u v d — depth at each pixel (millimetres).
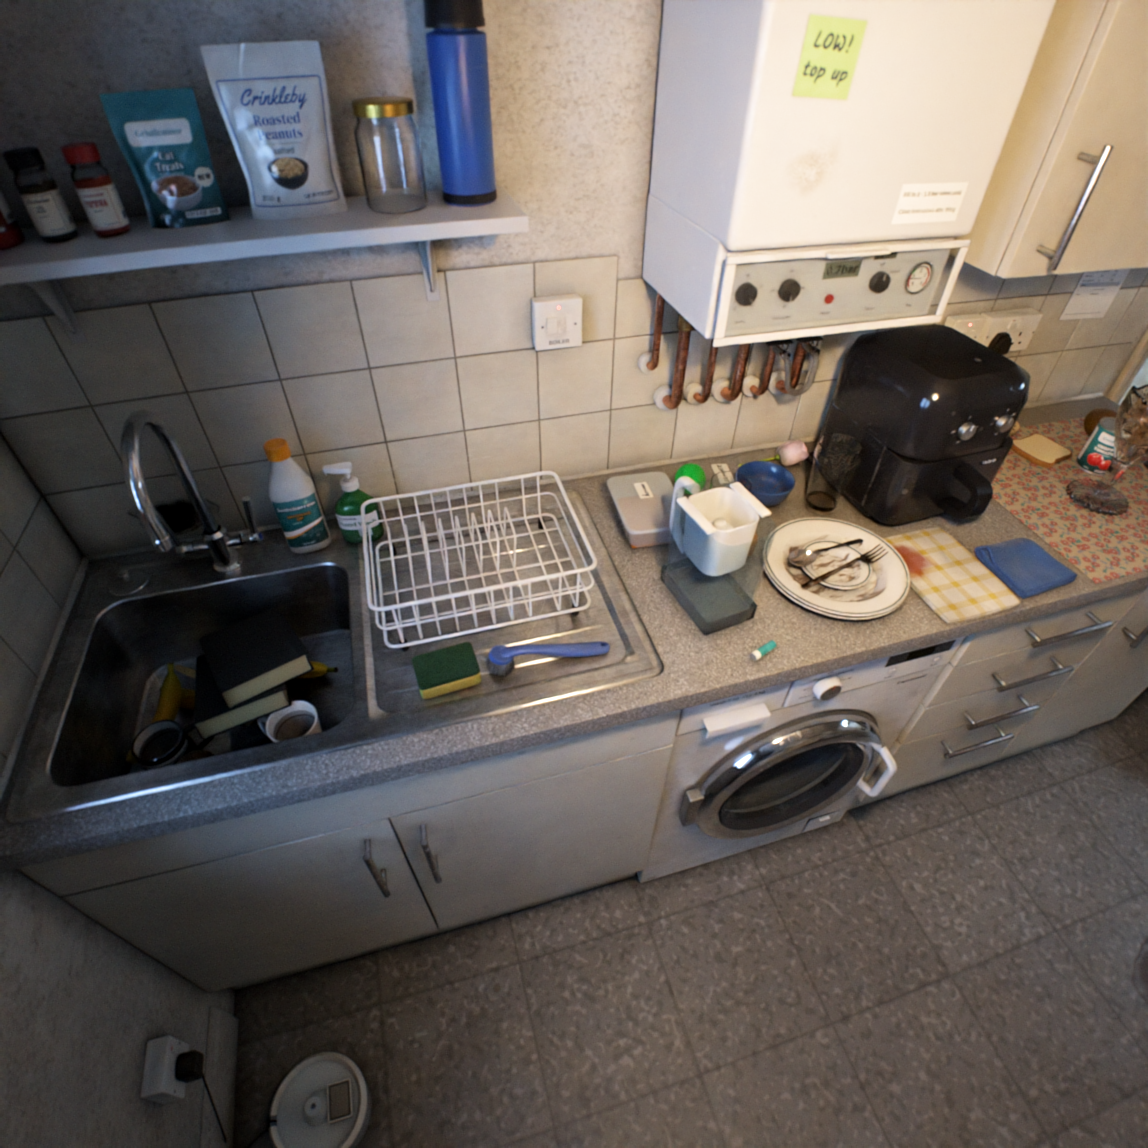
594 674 998
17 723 908
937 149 804
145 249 749
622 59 898
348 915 1234
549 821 1194
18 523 999
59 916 916
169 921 1059
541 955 1516
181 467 1015
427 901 1292
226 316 977
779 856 1691
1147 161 904
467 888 1302
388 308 1039
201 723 980
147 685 1180
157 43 748
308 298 994
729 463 1427
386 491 1275
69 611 1086
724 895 1619
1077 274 1389
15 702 913
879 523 1278
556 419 1273
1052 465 1422
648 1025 1412
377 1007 1431
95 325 931
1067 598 1131
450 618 1089
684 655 1030
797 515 1294
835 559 1172
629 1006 1439
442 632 1066
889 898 1611
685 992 1460
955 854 1692
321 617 1252
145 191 786
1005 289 1363
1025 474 1408
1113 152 879
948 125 786
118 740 1052
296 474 1092
